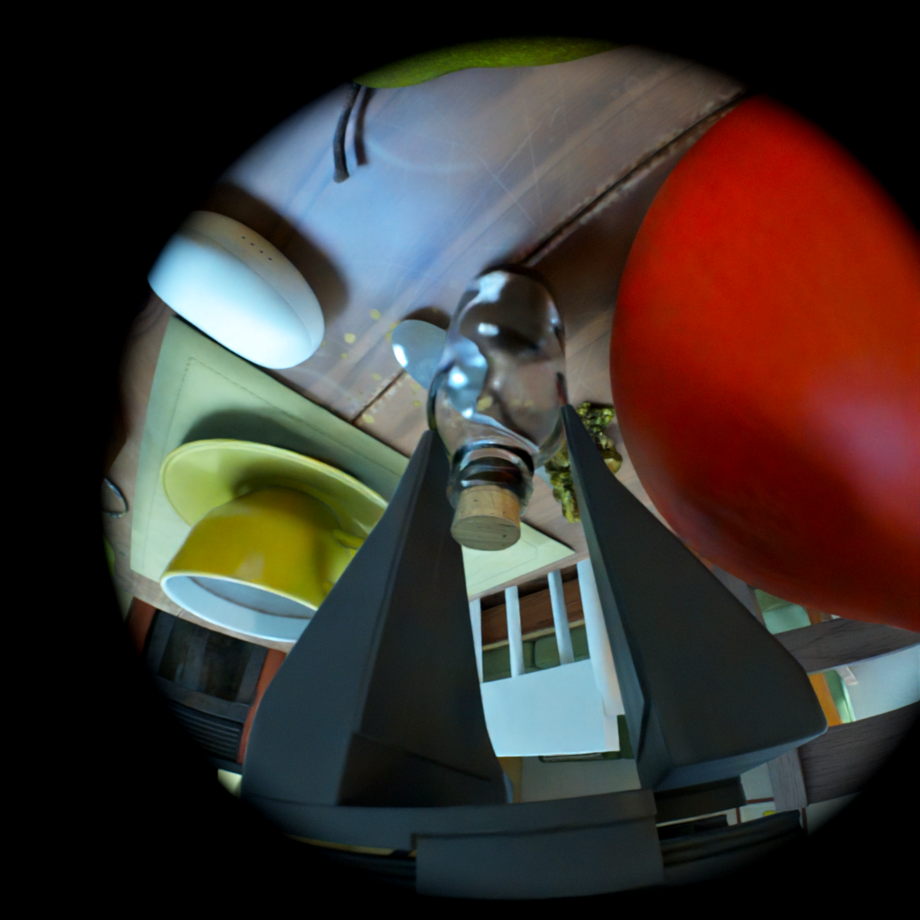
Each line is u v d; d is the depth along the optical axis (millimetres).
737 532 81
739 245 58
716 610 55
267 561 169
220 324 114
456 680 88
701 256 64
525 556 295
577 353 164
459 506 83
